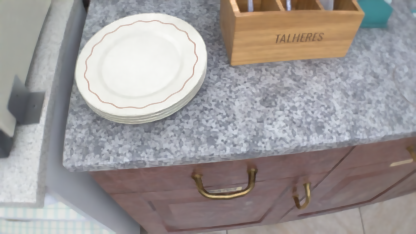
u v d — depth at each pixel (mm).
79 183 547
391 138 444
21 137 401
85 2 631
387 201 1220
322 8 413
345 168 601
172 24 483
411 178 837
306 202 655
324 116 441
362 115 442
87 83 428
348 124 435
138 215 760
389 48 516
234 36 426
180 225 926
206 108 447
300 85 468
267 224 1086
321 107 449
